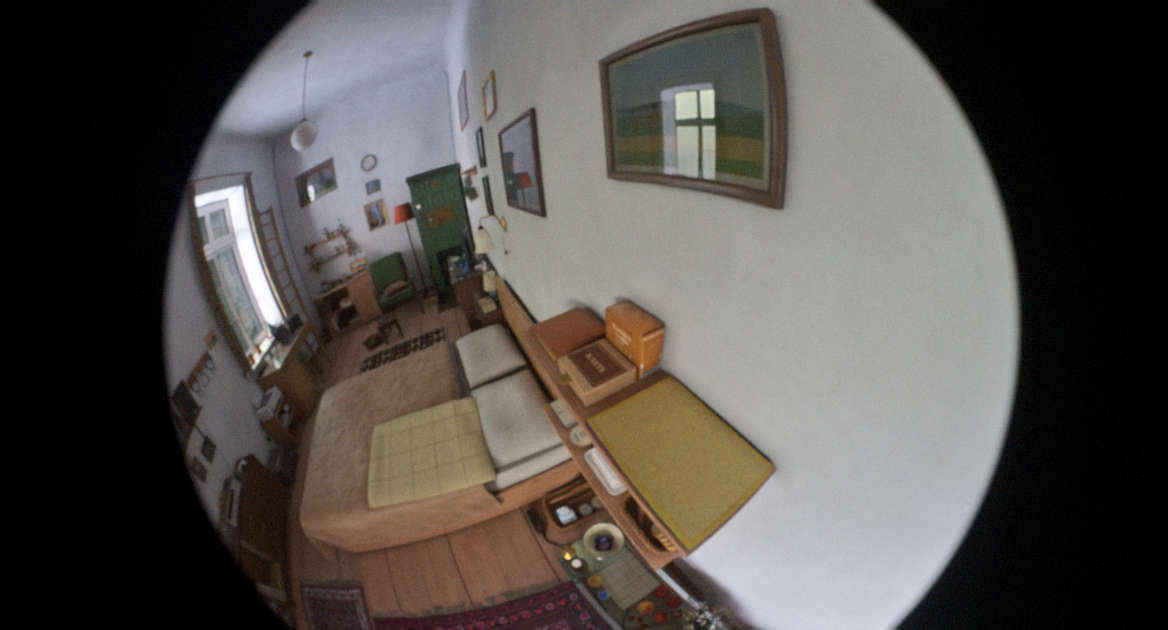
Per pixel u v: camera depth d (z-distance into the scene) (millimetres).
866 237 162
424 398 1525
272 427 1180
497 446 1251
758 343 348
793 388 306
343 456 1067
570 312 788
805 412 292
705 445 416
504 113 923
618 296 666
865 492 186
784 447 336
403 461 1110
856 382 211
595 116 464
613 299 693
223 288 823
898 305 145
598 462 710
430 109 2737
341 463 1016
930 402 107
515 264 1593
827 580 210
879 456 174
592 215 635
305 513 606
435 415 1391
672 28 200
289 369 1600
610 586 831
